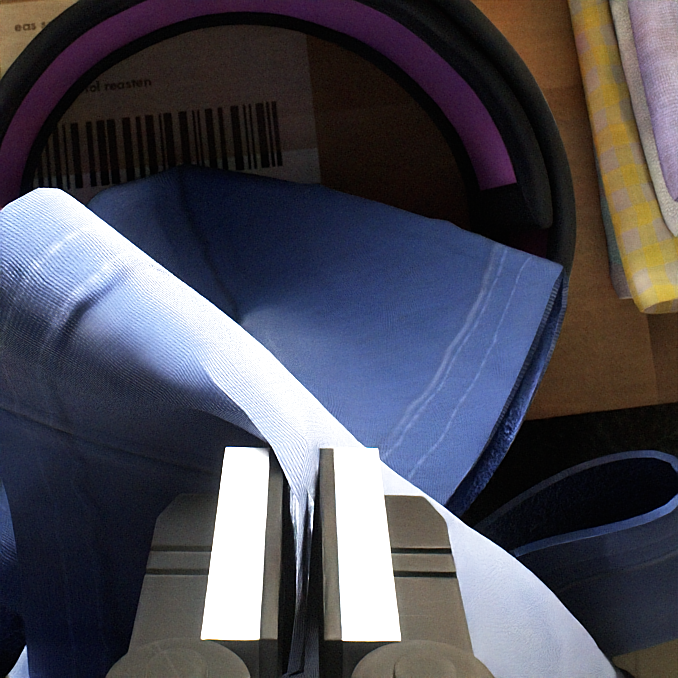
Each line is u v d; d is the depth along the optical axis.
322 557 0.119
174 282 0.158
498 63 0.262
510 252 0.258
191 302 0.153
